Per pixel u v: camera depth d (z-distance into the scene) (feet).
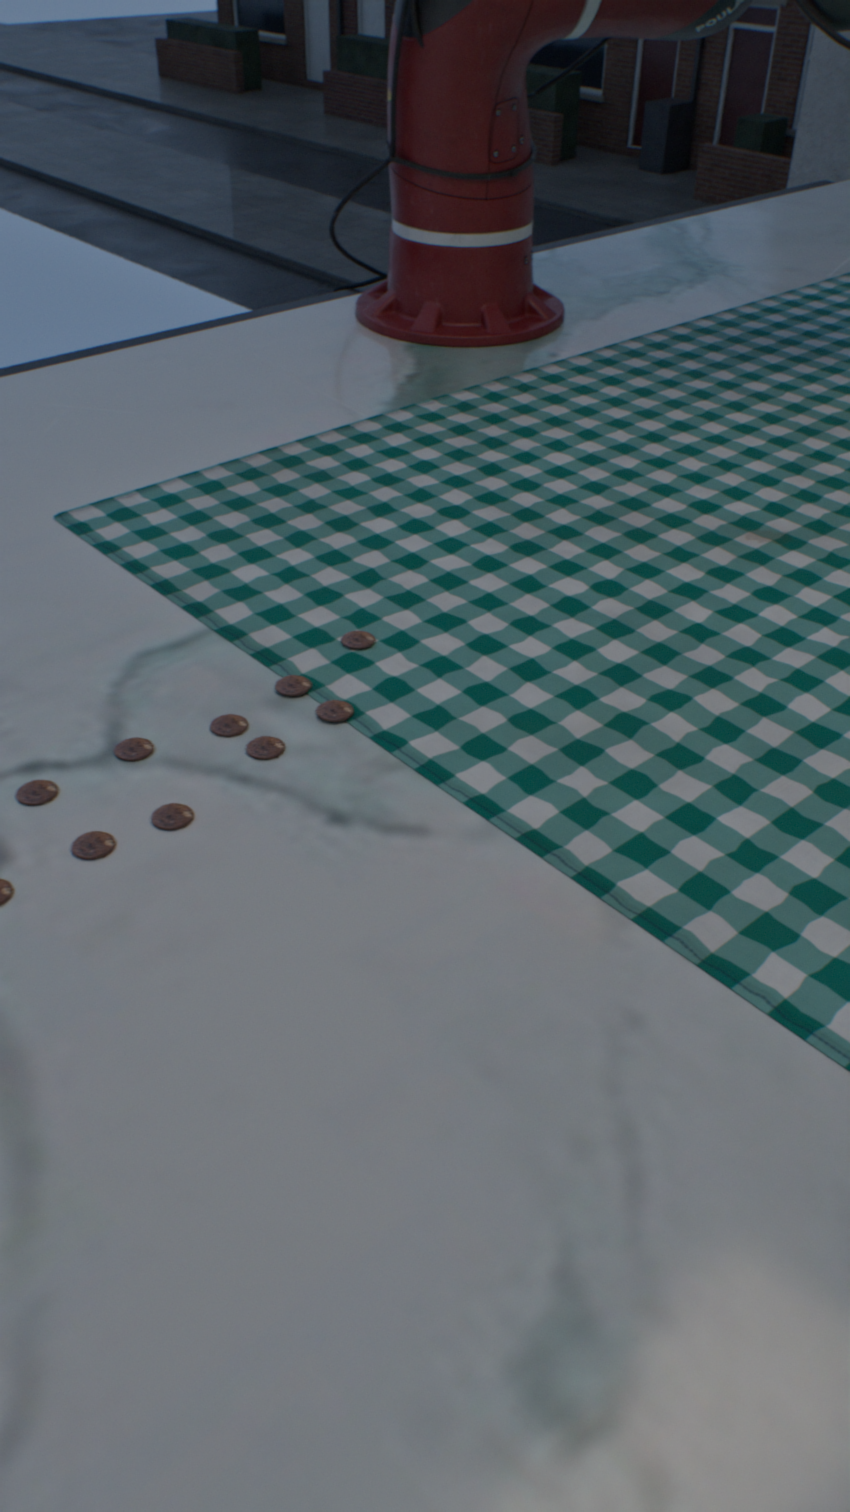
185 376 3.541
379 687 2.241
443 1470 1.162
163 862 1.850
